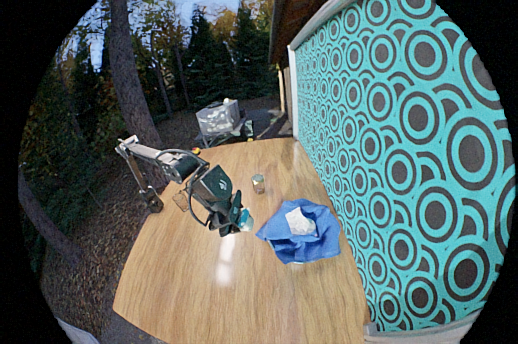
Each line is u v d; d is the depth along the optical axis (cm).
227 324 32.8
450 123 8.4
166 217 73.7
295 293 40.3
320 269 45.7
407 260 19.6
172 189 95.2
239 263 51.4
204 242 59.9
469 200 6.3
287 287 42.4
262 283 44.5
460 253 6.3
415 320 10.0
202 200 32.1
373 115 29.5
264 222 66.1
